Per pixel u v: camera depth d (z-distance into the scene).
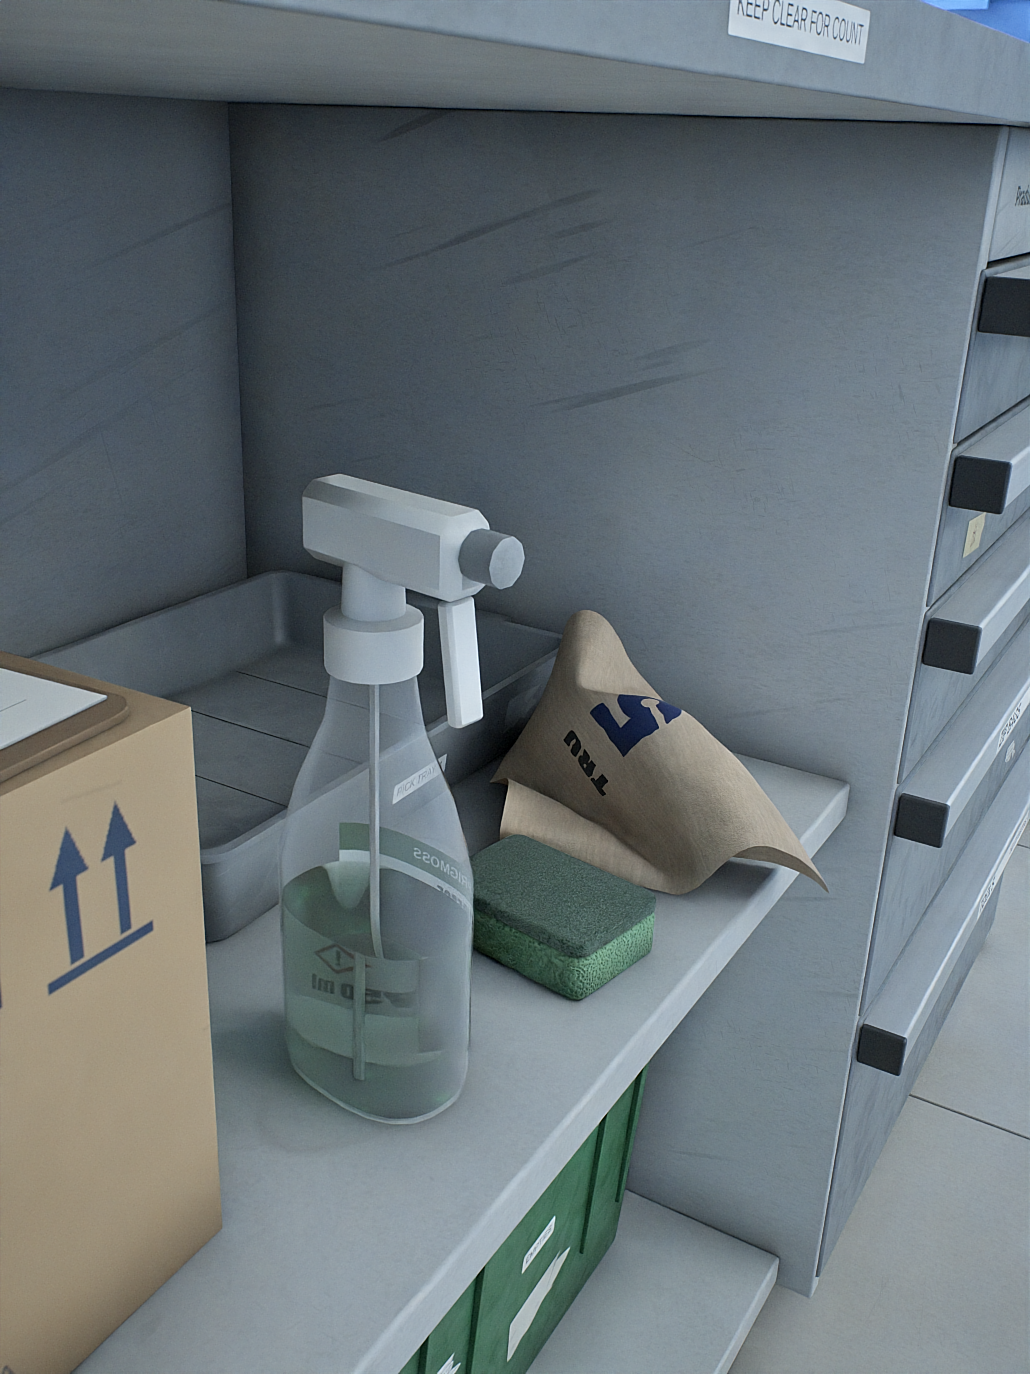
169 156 0.902
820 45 0.365
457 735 0.798
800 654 0.845
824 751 0.858
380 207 0.901
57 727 0.380
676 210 0.797
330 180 0.914
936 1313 1.087
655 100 0.544
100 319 0.883
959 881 1.102
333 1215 0.496
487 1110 0.553
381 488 0.476
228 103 0.938
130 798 0.392
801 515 0.816
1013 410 0.891
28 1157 0.390
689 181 0.787
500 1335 0.822
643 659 0.906
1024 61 0.575
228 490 1.028
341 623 0.482
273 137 0.927
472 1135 0.539
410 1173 0.518
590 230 0.829
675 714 0.725
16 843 0.357
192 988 0.438
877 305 0.754
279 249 0.955
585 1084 0.570
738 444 0.823
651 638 0.898
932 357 0.748
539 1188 0.537
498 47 0.264
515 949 0.640
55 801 0.366
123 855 0.395
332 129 0.901
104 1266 0.431
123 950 0.405
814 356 0.782
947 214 0.721
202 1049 0.450
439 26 0.219
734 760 0.714
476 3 0.226
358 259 0.923
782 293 0.780
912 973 0.975
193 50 0.318
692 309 0.811
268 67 0.390
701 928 0.688
